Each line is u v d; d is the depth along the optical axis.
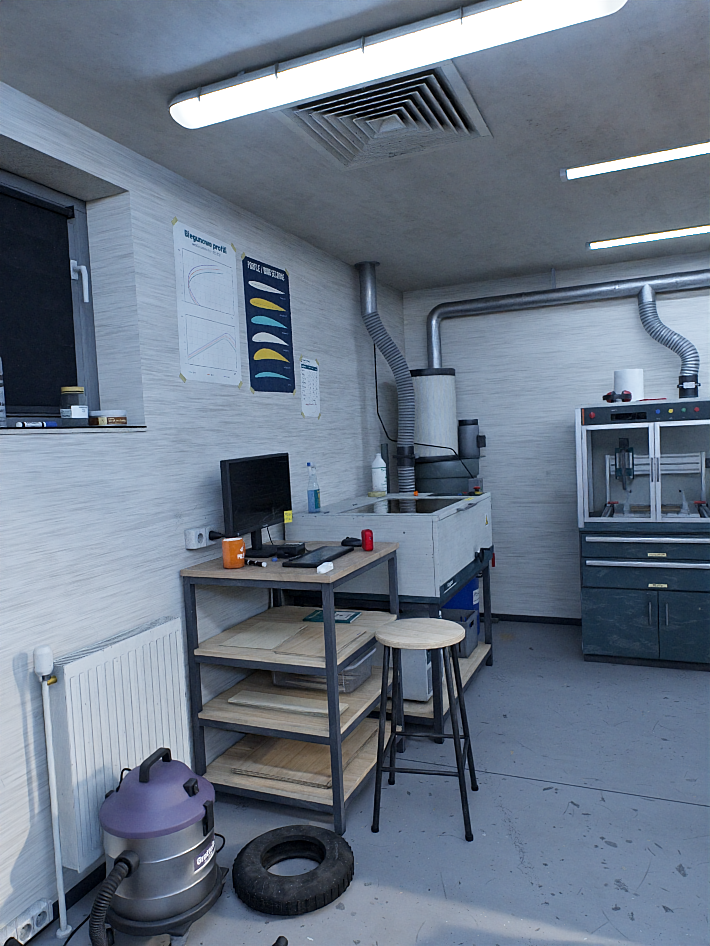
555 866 2.097
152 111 2.075
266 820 2.430
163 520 2.449
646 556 3.684
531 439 4.632
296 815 2.452
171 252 2.523
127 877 1.762
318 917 1.926
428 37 1.642
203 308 2.697
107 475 2.200
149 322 2.403
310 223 3.235
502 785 2.588
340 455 3.868
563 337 4.501
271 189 2.771
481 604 4.856
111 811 1.844
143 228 2.385
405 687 3.101
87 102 2.002
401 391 4.081
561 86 2.046
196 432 2.639
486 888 2.013
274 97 1.849
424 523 2.902
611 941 1.783
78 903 2.035
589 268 4.407
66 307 2.288
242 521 2.603
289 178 2.663
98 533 2.159
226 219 2.862
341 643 2.474
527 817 2.368
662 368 4.279
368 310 4.031
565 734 2.989
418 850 2.212
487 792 2.544
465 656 3.655
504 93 2.071
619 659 3.821
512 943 1.793
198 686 2.526
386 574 2.989
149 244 2.412
